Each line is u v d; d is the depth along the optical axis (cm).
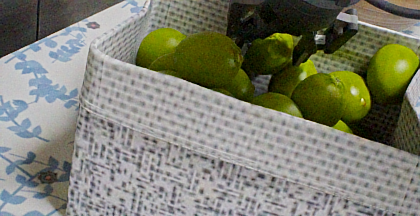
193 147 62.0
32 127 82.3
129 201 68.0
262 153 61.1
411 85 69.5
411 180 60.0
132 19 67.0
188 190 65.3
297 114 68.2
